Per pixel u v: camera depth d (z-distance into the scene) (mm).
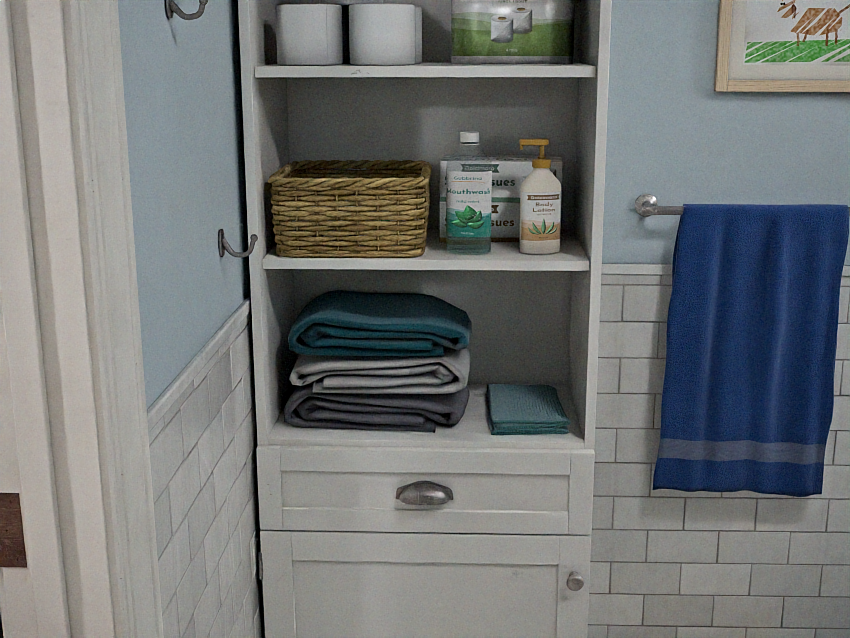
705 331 2094
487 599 1964
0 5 1016
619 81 2073
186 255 1490
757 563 2313
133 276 1192
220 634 1686
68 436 1138
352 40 1798
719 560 2313
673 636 2365
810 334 2095
